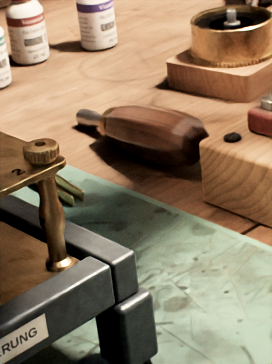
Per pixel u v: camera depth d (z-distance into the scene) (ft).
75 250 1.355
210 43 2.278
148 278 1.614
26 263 1.351
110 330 1.355
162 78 2.455
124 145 2.006
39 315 1.231
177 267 1.636
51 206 1.284
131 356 1.359
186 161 1.884
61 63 2.633
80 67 2.589
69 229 1.397
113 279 1.314
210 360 1.402
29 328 1.224
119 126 2.006
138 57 2.614
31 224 1.425
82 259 1.351
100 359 1.430
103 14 2.641
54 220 1.290
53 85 2.489
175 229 1.751
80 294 1.273
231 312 1.503
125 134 1.986
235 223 1.761
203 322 1.487
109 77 2.499
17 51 2.623
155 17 2.917
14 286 1.301
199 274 1.609
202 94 2.329
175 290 1.574
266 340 1.431
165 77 2.459
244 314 1.495
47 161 1.253
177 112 1.917
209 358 1.406
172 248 1.693
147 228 1.764
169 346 1.442
